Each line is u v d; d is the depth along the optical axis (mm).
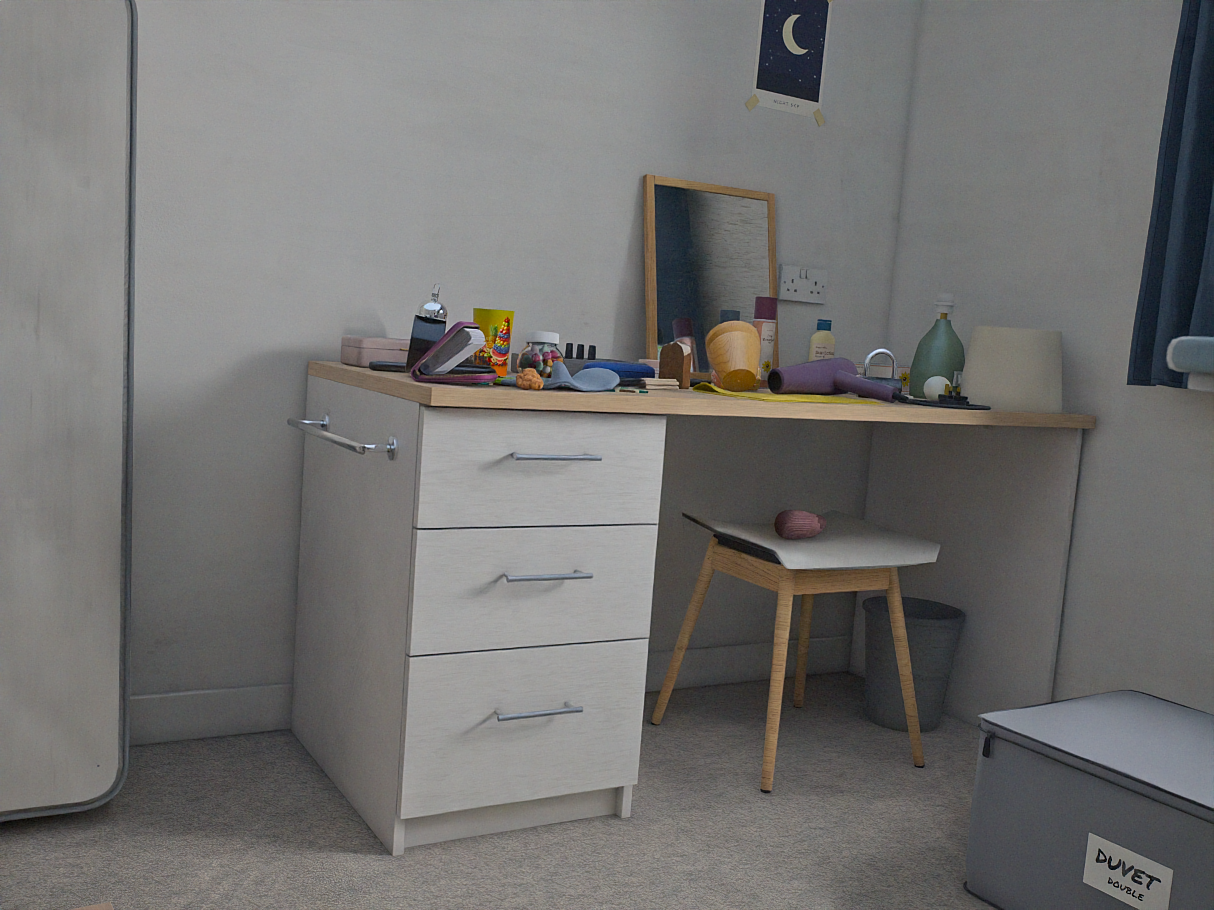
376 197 2365
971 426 2789
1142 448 2437
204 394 2250
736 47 2740
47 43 1842
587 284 2628
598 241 2627
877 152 2989
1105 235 2519
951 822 2185
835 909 1814
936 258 2939
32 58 1833
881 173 3005
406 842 1912
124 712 1909
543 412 1889
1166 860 1615
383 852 1890
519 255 2537
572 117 2556
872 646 2709
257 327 2283
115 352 1893
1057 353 2475
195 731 2309
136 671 2254
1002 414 2369
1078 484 2571
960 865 2004
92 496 1874
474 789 1916
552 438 1903
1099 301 2530
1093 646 2534
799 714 2754
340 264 2347
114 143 1890
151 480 2223
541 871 1866
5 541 1814
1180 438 2364
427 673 1848
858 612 3118
